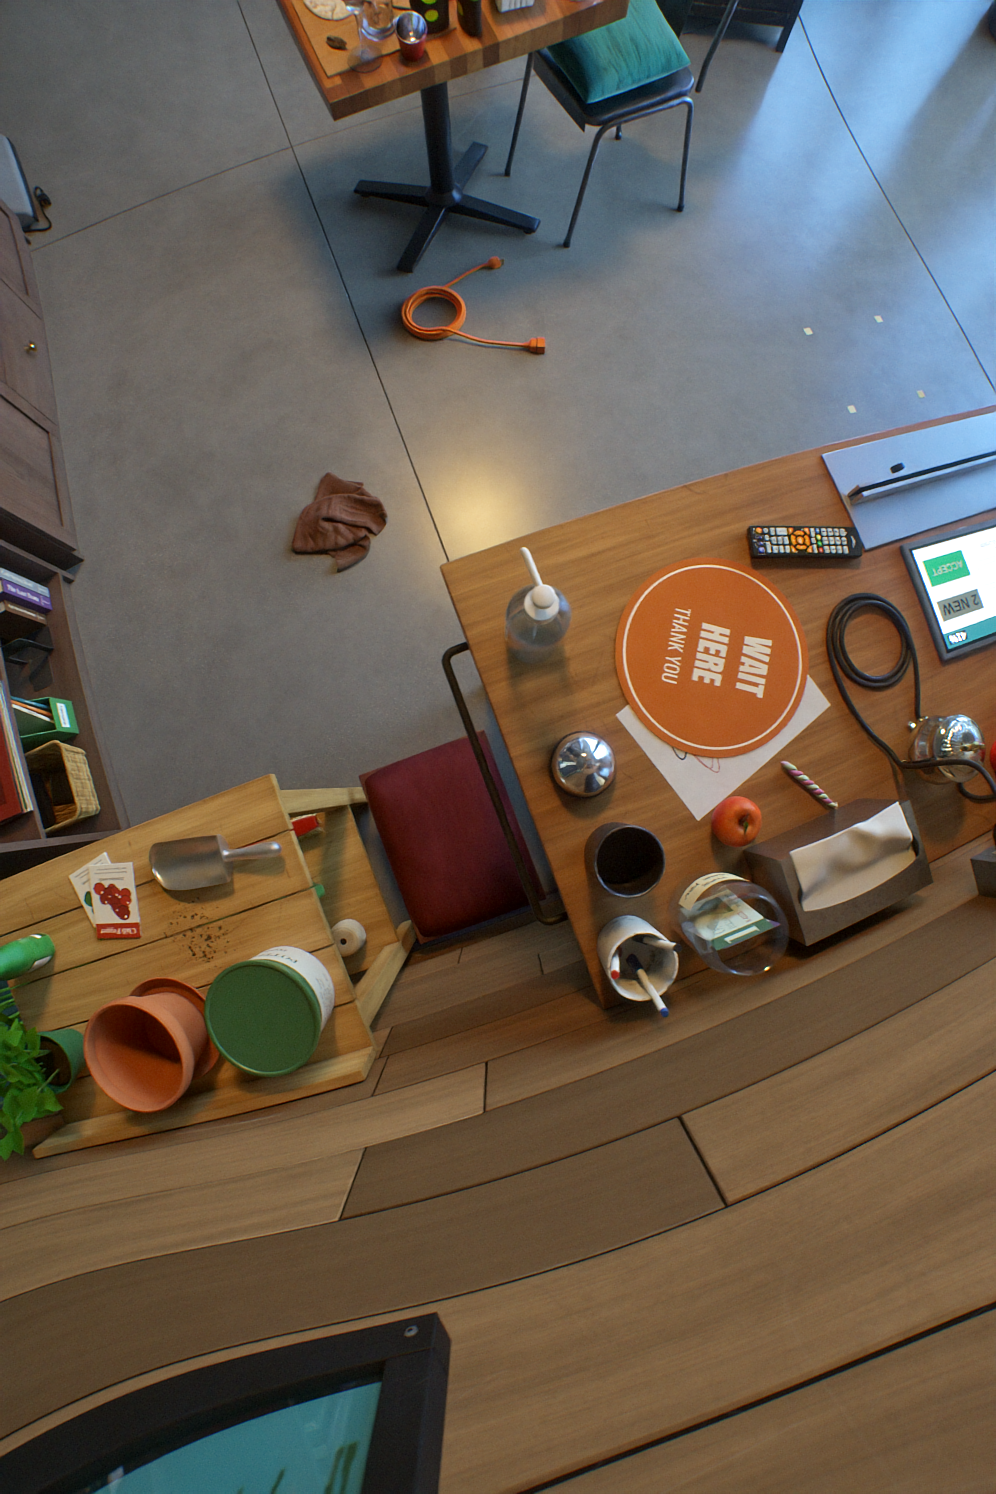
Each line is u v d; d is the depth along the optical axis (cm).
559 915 87.3
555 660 83.8
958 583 83.3
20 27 188.4
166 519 177.0
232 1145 73.2
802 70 187.9
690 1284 31.8
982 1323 23.5
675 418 178.7
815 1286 28.2
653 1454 23.3
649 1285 32.9
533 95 186.9
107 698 174.0
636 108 138.9
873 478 84.8
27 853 127.4
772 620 84.0
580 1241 39.3
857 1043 50.1
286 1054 80.5
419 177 184.4
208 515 177.0
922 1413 21.6
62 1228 59.6
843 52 188.3
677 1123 50.2
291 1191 57.9
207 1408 29.9
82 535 176.9
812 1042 53.7
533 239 182.6
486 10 107.4
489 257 182.1
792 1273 29.7
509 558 84.5
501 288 181.3
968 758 72.4
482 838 142.6
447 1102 69.9
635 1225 39.1
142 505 177.3
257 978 81.1
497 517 176.8
